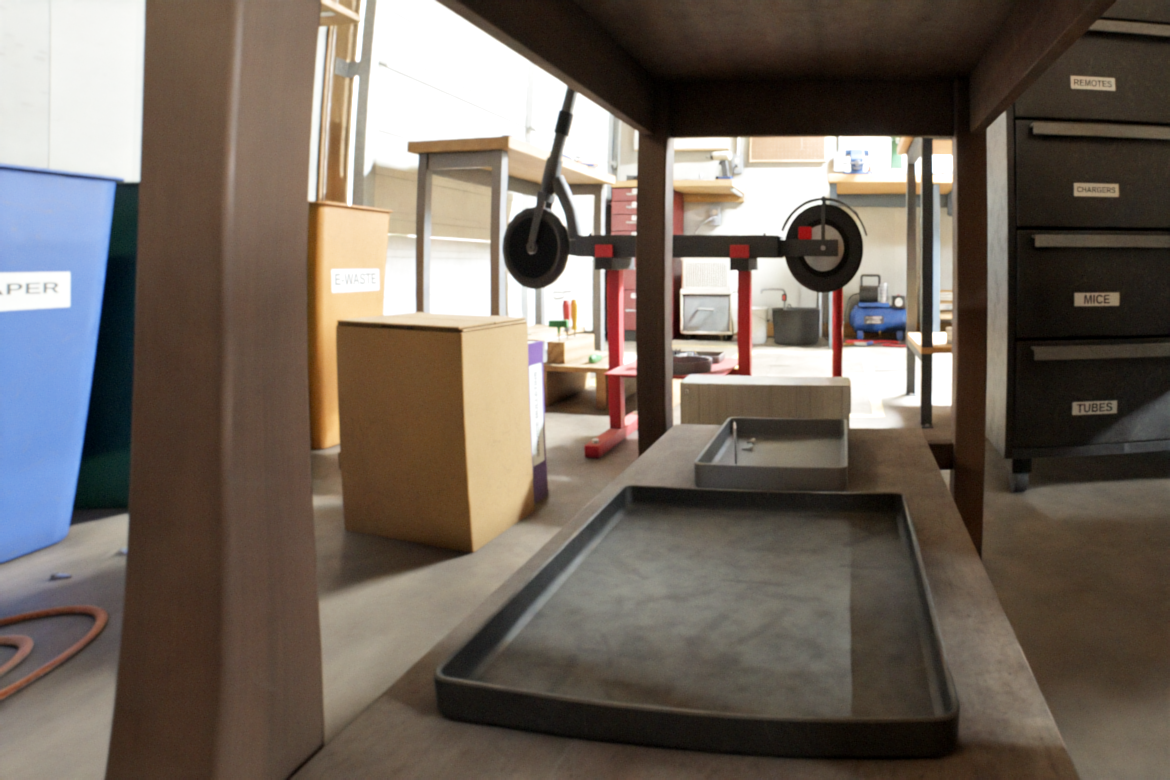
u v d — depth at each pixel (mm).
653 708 301
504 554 977
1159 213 1300
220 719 238
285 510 269
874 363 3273
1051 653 743
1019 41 704
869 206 4418
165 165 243
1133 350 1267
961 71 983
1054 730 317
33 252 859
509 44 565
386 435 979
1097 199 1301
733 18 767
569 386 2297
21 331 852
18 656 648
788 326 3999
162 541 239
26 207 851
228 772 240
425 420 975
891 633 424
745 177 4503
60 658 640
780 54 909
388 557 908
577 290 3810
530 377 1227
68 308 896
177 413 240
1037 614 843
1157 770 524
